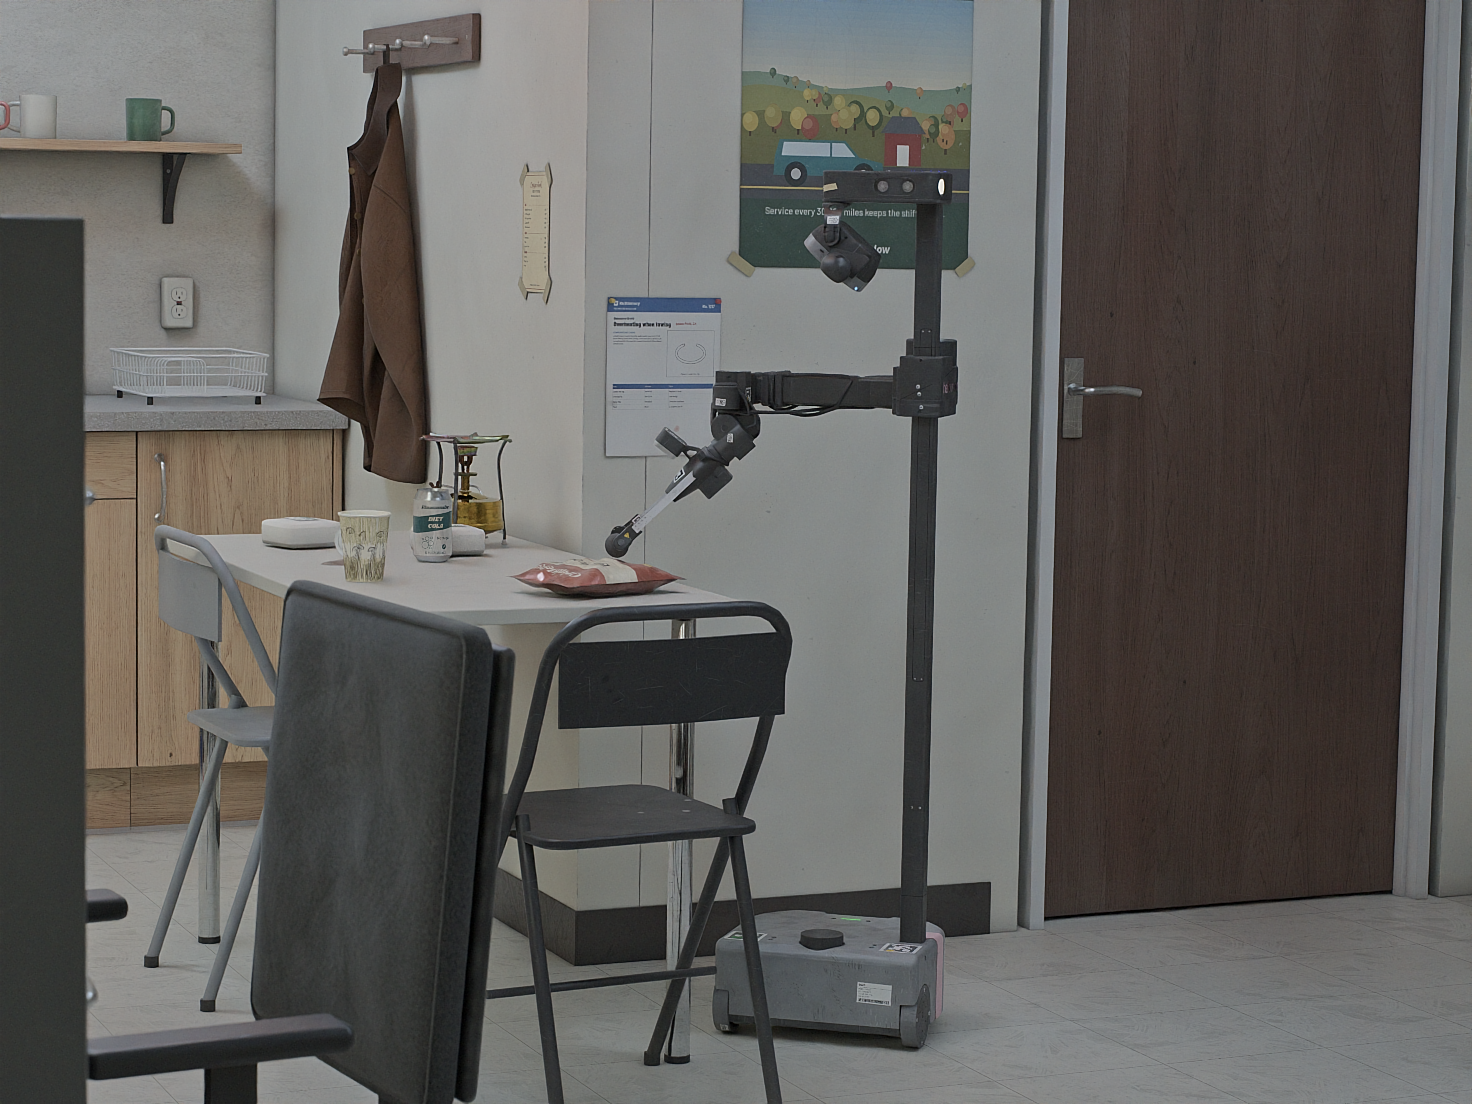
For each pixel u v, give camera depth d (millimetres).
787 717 5989
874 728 6062
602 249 5757
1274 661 6471
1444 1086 5138
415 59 6530
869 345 5981
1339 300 6448
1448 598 6554
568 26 5794
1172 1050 5339
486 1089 5026
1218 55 6285
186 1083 5027
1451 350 6525
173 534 5580
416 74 6591
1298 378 6428
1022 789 6250
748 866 5988
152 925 6139
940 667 6104
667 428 5368
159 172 7465
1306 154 6385
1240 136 6322
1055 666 6275
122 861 6740
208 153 7377
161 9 7430
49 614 1891
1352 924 6337
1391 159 6464
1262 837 6501
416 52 6523
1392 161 6466
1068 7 6147
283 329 7533
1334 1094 5081
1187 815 6426
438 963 2814
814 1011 5326
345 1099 4954
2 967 1900
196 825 5802
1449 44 6416
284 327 7525
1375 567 6544
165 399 7330
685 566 5879
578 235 5773
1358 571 6529
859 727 6050
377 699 2936
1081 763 6319
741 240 5857
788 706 5988
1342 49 6394
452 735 2809
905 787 5349
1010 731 6177
